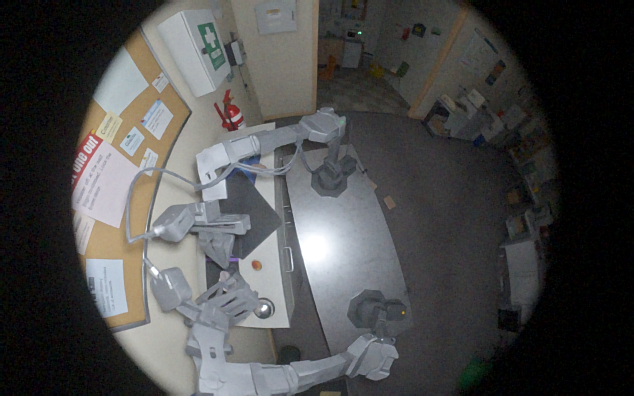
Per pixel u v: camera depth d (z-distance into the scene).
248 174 0.615
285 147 1.793
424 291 1.117
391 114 2.224
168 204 0.365
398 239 1.362
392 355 0.152
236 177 0.606
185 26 0.169
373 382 0.691
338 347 0.442
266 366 0.094
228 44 0.614
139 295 0.153
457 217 1.459
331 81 2.658
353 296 0.548
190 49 0.264
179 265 0.361
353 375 0.142
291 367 0.105
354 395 0.620
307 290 1.165
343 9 1.640
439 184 1.658
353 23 2.060
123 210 0.170
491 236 1.315
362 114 2.145
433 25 0.926
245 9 0.559
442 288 1.106
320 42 2.304
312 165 0.809
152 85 0.211
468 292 1.027
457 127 1.880
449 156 1.916
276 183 0.662
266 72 1.314
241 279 0.224
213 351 0.079
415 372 0.675
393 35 1.906
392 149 1.851
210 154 0.188
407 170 1.717
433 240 1.346
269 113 1.932
